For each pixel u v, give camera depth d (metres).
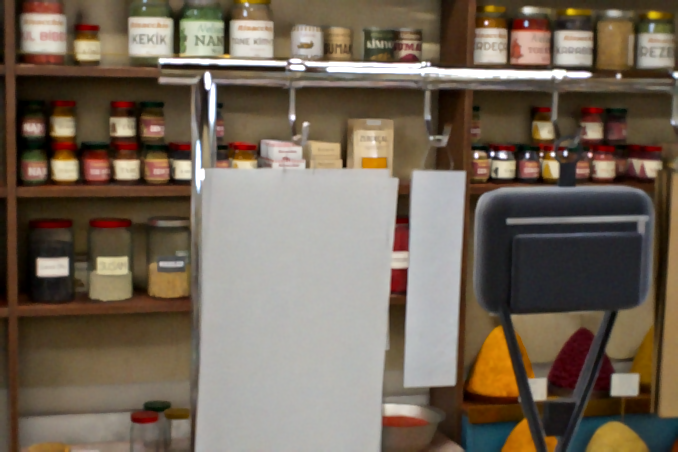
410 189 3.218
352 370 1.166
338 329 1.158
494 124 3.467
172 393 3.316
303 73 1.141
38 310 2.995
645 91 1.249
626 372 3.688
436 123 3.420
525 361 3.384
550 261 1.173
